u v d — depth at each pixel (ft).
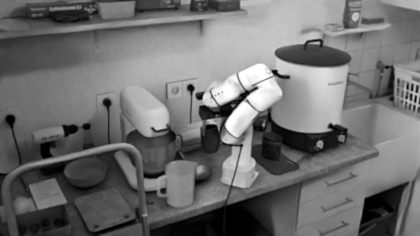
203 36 6.926
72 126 6.109
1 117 5.813
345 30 7.775
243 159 5.923
